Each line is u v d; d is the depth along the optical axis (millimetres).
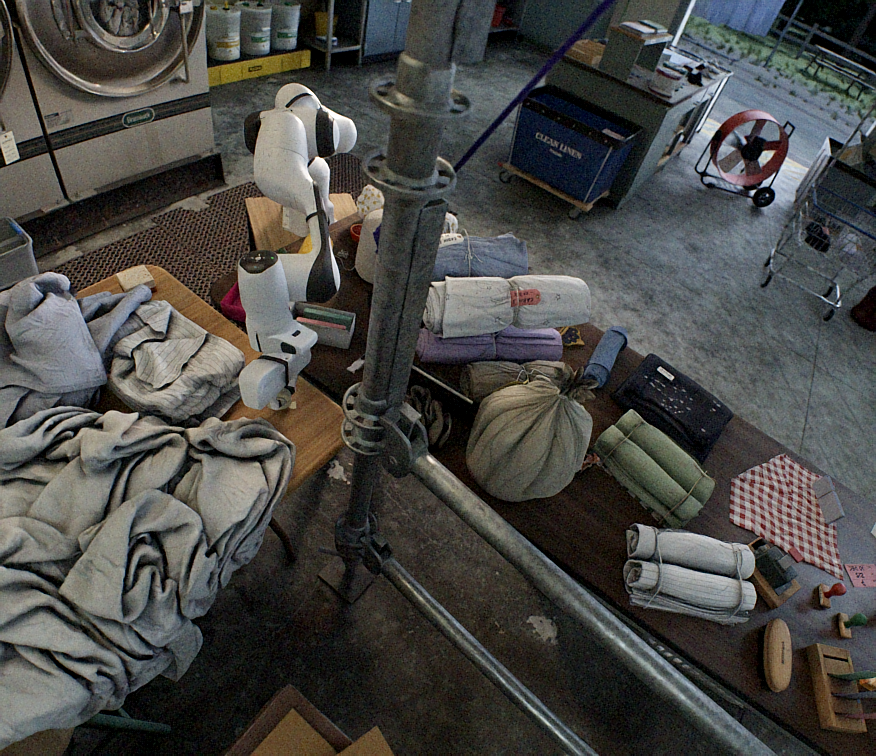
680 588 949
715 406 1346
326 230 986
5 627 623
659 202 4060
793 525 1201
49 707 612
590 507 1114
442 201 640
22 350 870
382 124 3908
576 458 982
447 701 1440
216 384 1001
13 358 849
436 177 585
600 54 3421
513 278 1176
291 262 948
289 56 4226
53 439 801
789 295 3538
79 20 1785
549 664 1569
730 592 960
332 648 1470
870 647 1019
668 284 3227
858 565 1161
